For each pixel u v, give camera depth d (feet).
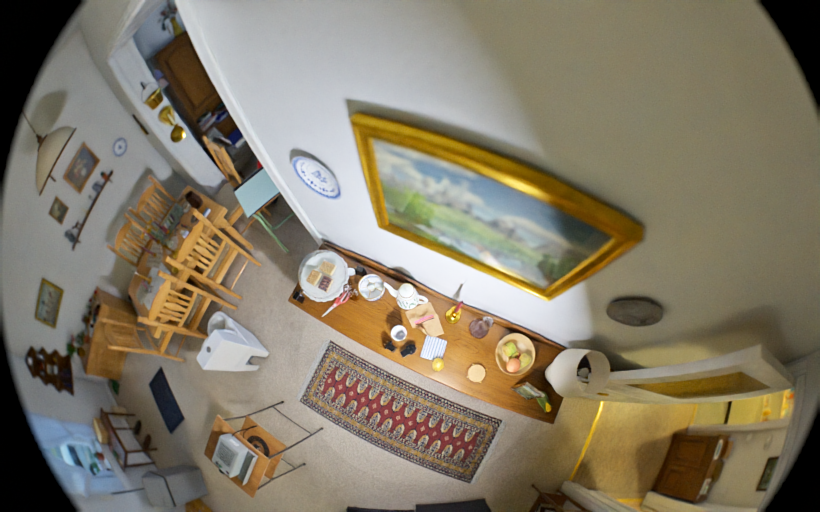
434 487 5.605
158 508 2.610
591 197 1.476
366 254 4.985
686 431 5.269
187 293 6.136
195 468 4.881
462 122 1.533
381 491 5.529
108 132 3.939
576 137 1.219
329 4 0.998
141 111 3.711
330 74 1.541
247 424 4.496
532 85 1.091
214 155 6.792
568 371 3.286
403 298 4.324
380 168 2.202
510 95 1.209
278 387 6.677
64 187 2.499
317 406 6.508
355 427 6.312
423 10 0.932
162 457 4.808
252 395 6.502
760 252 0.725
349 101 1.740
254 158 10.358
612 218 1.418
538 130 1.319
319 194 3.319
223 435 3.297
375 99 1.637
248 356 6.130
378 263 5.143
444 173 1.909
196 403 6.129
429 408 6.572
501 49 0.988
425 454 6.025
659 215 1.265
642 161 1.070
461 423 6.386
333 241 5.268
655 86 0.693
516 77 1.094
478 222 2.266
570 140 1.259
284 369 6.911
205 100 7.330
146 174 6.769
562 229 1.804
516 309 3.967
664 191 1.109
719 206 0.860
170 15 3.500
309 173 3.044
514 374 4.141
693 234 1.159
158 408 5.702
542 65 0.963
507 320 4.661
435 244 2.983
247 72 1.719
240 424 6.062
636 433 5.735
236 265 8.230
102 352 4.812
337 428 6.292
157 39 3.779
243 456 3.274
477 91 1.281
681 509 2.375
